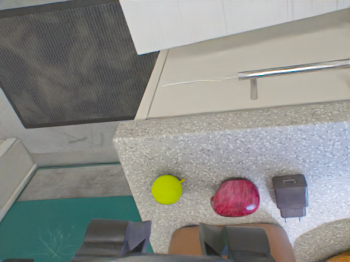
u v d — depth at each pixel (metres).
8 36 1.283
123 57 1.280
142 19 0.402
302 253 0.457
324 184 0.372
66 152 1.648
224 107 0.435
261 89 0.457
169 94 0.496
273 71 0.408
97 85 1.374
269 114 0.351
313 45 0.547
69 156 1.659
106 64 1.308
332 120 0.322
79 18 1.204
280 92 0.441
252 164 0.365
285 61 0.517
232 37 0.652
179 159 0.373
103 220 0.154
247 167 0.369
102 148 1.606
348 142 0.333
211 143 0.353
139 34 0.414
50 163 1.706
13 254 1.278
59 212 1.420
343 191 0.375
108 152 1.613
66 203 1.459
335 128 0.324
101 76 1.345
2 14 1.234
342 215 0.400
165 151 0.368
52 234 1.323
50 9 1.199
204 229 0.203
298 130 0.330
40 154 1.677
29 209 1.472
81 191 1.506
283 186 0.357
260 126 0.335
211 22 0.394
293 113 0.344
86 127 1.533
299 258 0.465
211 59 0.579
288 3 0.373
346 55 0.495
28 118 1.530
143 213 0.442
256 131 0.336
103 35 1.233
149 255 0.108
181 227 0.452
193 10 0.388
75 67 1.332
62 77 1.369
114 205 1.393
